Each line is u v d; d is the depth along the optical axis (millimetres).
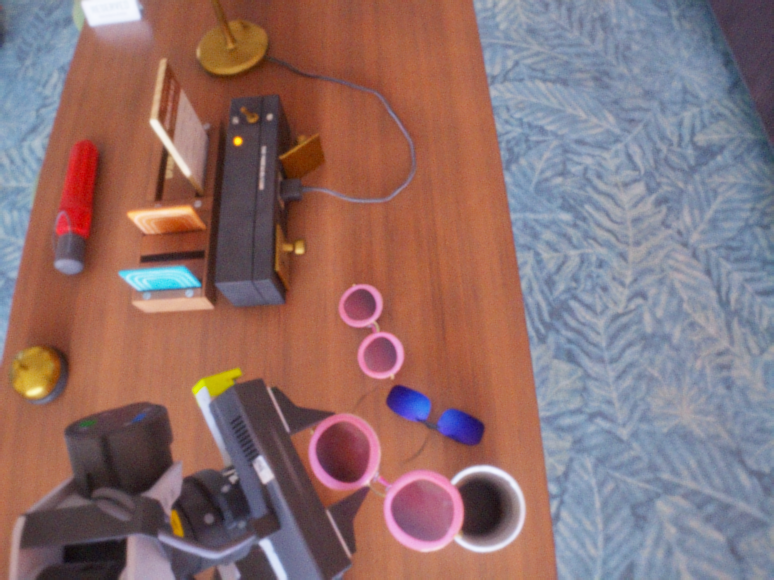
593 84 2040
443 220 833
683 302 1709
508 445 710
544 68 2074
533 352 1668
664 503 1490
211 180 821
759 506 1469
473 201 843
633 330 1681
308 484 313
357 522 681
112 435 285
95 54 995
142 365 765
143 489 293
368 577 656
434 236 823
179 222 768
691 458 1532
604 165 1904
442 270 803
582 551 1455
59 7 2341
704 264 1754
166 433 313
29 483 706
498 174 859
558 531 1478
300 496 305
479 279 796
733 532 1447
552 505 1504
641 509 1488
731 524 1456
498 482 635
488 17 2183
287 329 778
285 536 297
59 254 782
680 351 1651
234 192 757
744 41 1875
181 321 788
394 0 1010
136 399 747
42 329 790
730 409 1578
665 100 2006
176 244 783
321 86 936
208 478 347
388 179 862
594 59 2087
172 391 750
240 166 772
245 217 741
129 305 800
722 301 1705
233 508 331
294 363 760
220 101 934
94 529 246
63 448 724
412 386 743
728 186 1860
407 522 415
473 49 957
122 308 798
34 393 719
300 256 819
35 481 707
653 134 1948
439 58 951
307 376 752
